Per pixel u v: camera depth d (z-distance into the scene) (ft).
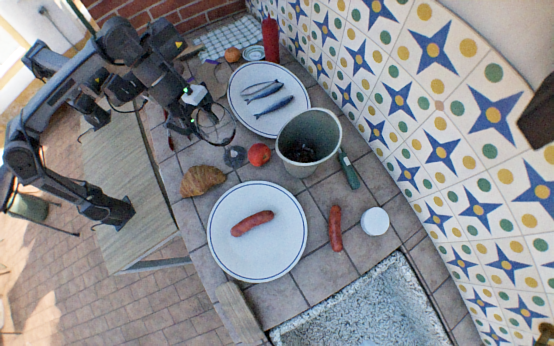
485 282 1.049
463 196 1.071
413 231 1.611
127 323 3.638
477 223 1.017
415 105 1.150
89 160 2.033
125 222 1.748
